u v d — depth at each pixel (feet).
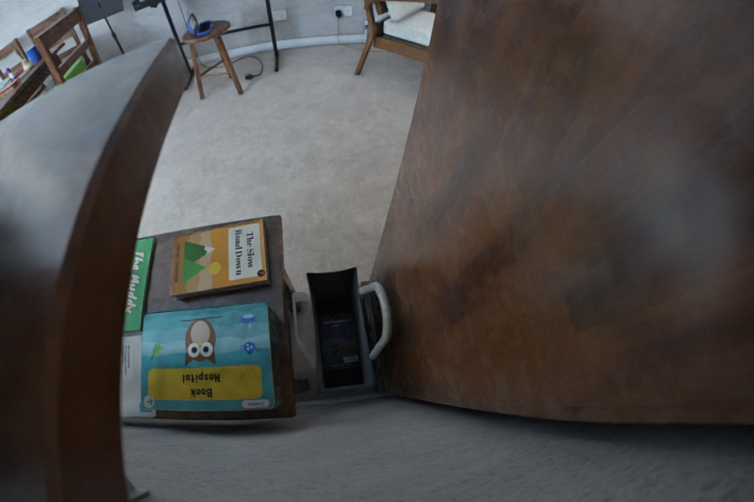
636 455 0.237
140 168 0.217
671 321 0.215
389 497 0.419
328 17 5.609
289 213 4.041
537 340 0.528
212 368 1.292
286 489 0.513
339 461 0.704
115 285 0.177
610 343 0.327
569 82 0.324
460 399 0.953
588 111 0.307
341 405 2.483
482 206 0.711
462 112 0.707
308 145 4.602
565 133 0.372
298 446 0.948
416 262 1.367
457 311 0.953
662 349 0.226
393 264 1.849
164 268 1.753
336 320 3.337
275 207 4.091
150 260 1.772
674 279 0.211
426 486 0.436
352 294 3.301
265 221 1.874
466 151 0.738
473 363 0.847
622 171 0.275
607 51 0.229
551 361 0.480
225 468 0.676
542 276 0.503
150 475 0.551
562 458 0.356
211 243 1.728
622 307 0.304
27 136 0.202
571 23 0.266
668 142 0.188
